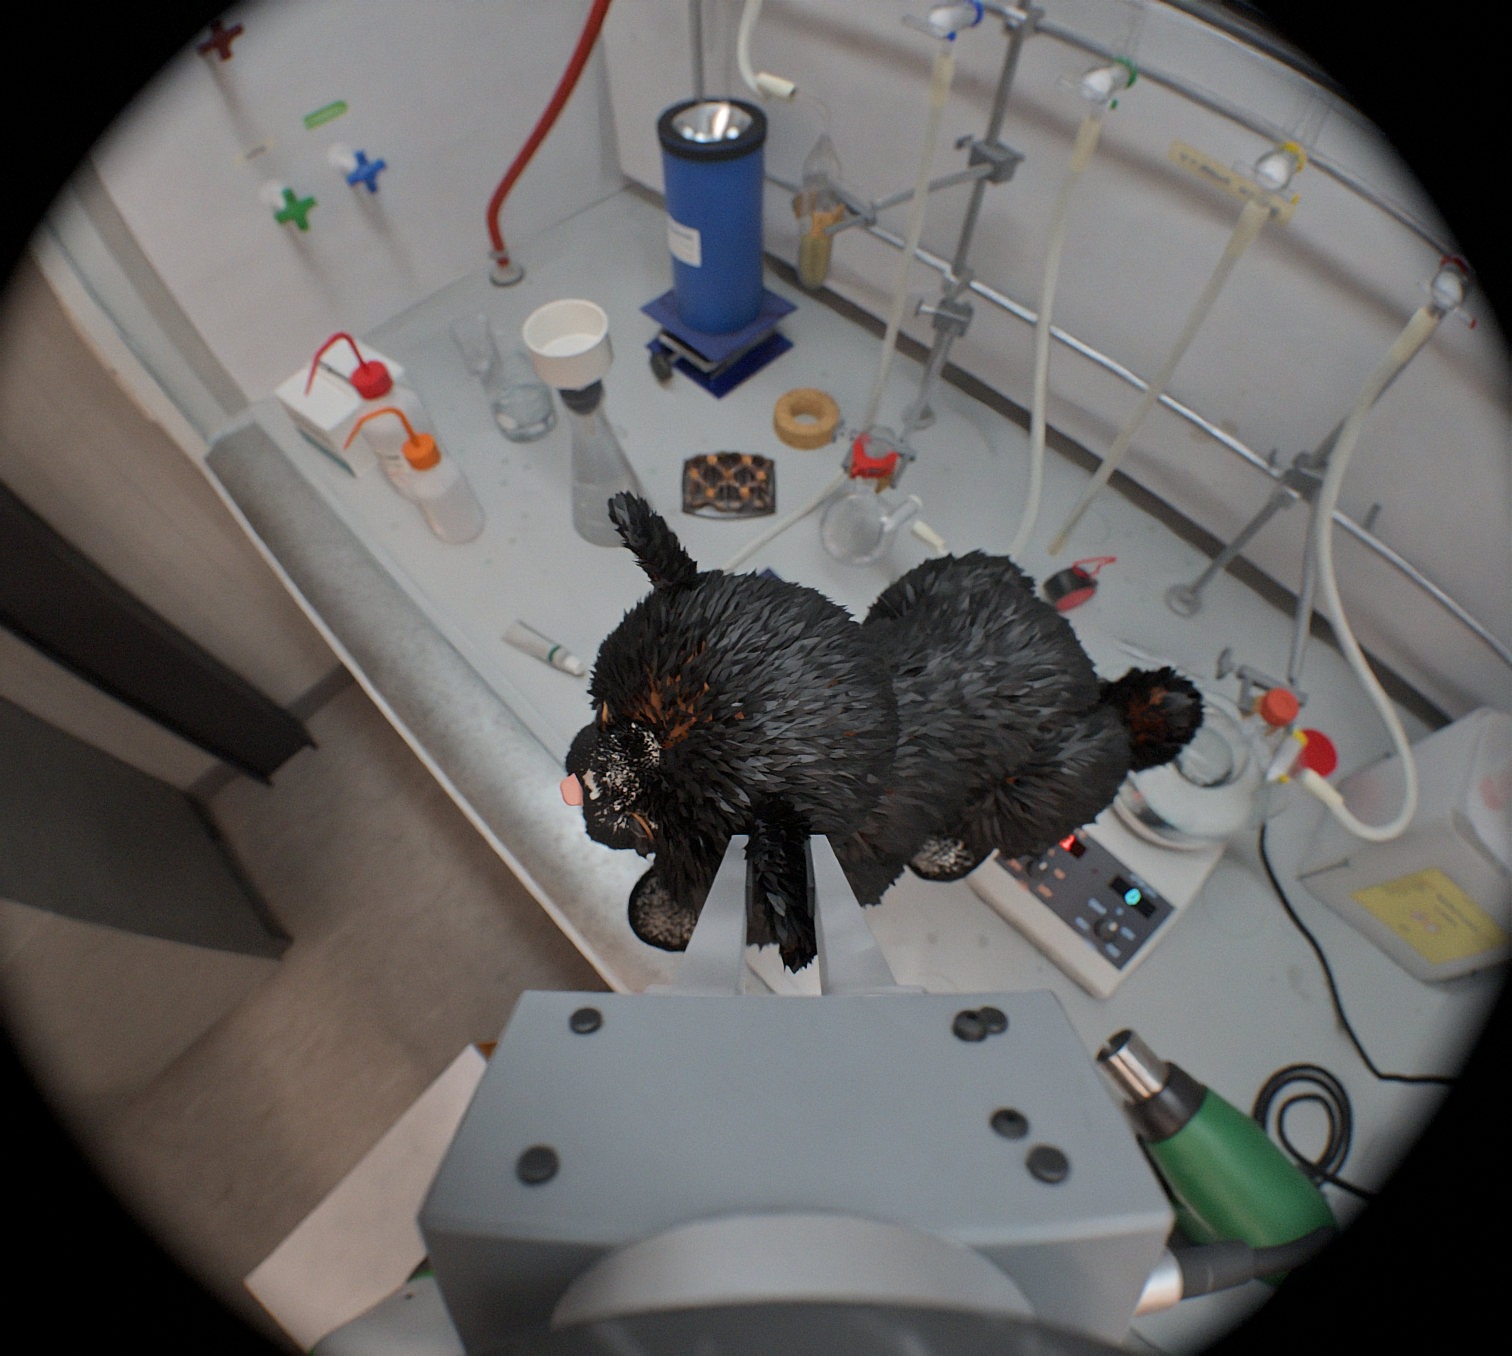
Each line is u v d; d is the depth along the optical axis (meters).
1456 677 0.649
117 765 1.329
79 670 1.096
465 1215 0.089
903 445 0.701
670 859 0.289
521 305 1.037
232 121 0.698
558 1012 0.130
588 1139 0.102
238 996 1.327
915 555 0.832
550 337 0.667
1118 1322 0.089
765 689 0.249
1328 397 0.594
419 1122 0.648
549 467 0.894
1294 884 0.658
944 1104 0.107
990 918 0.652
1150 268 0.643
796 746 0.250
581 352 0.610
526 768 0.696
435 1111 0.653
